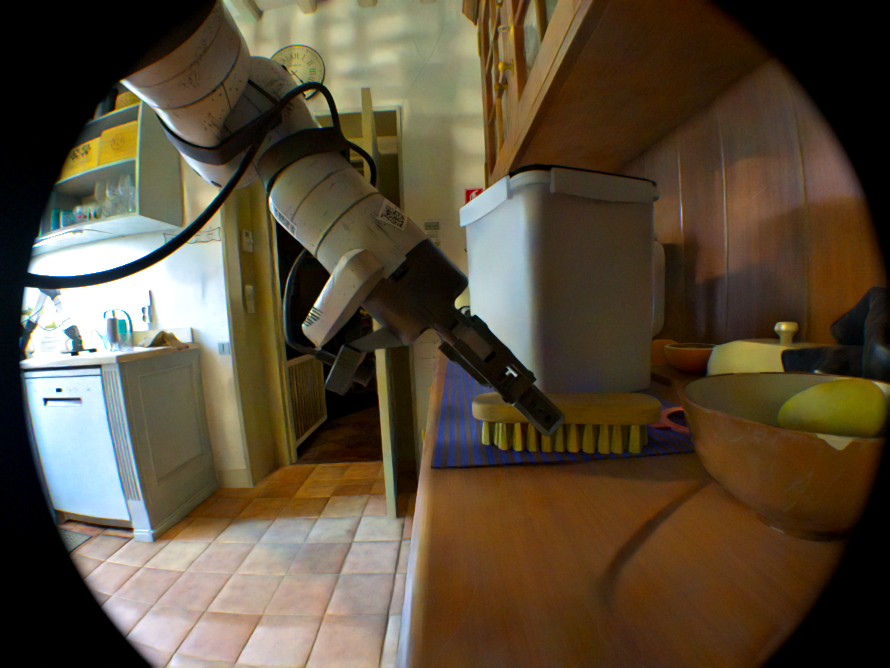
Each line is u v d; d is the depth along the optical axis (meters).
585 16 0.379
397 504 1.983
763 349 0.361
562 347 0.421
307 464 2.560
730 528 0.177
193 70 0.161
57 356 1.641
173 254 2.039
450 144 2.036
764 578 0.138
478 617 0.137
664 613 0.130
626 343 0.453
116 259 2.023
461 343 0.237
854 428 0.167
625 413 0.275
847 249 0.353
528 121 0.670
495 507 0.219
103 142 1.615
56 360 1.459
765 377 0.239
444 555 0.177
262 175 0.258
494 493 0.236
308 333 0.262
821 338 0.403
